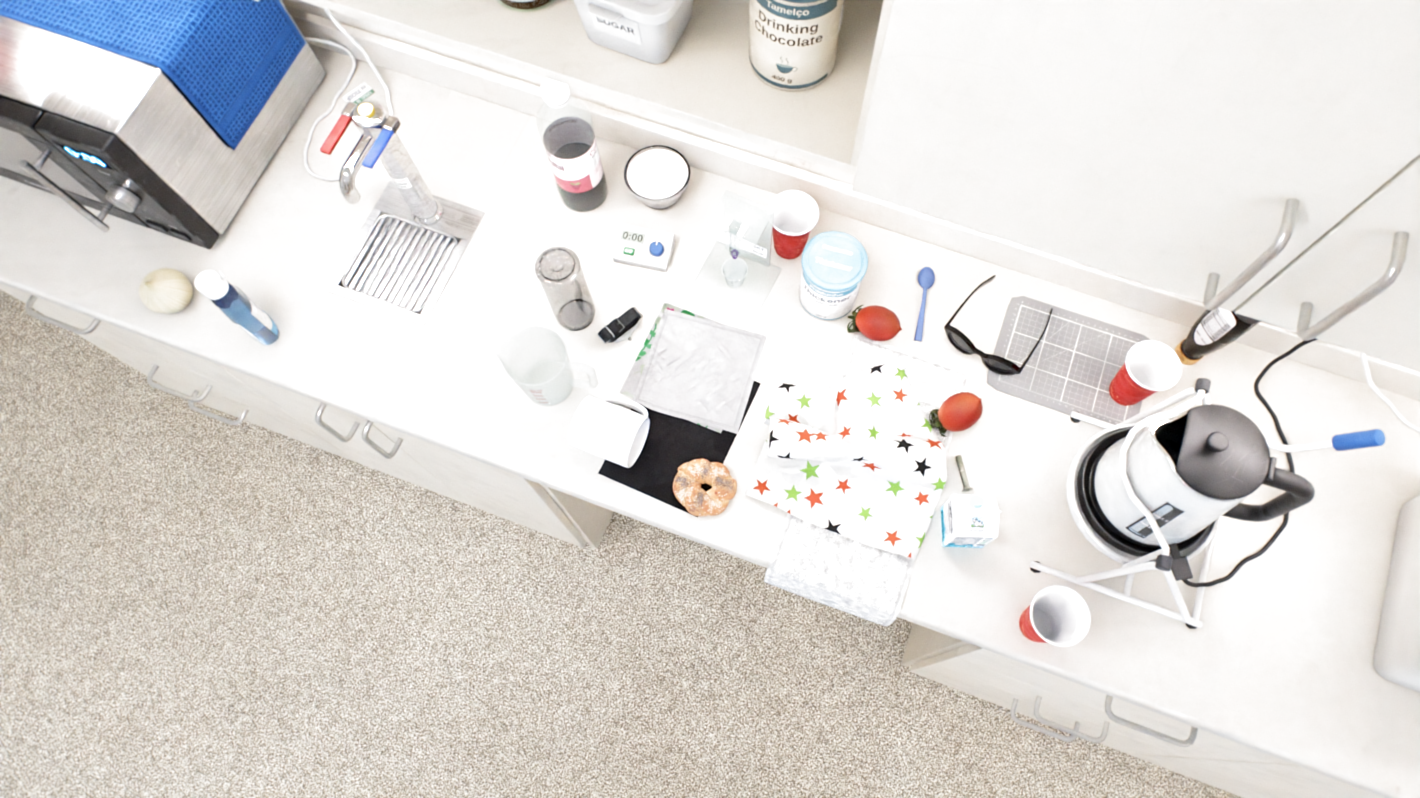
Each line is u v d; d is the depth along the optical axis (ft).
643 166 4.902
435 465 5.826
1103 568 4.390
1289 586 4.365
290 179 5.100
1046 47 2.251
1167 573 3.720
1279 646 4.271
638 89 3.187
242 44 4.575
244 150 4.869
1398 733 4.144
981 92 2.468
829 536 4.422
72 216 5.013
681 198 5.071
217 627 7.153
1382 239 2.432
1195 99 2.232
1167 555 3.659
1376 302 2.667
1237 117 2.236
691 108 3.161
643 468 4.546
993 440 4.605
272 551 7.356
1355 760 4.105
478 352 4.753
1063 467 4.559
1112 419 4.637
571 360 4.740
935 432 4.603
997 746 6.886
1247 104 2.190
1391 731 4.147
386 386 4.687
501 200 5.061
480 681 7.026
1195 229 2.660
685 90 3.187
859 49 3.250
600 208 5.047
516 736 6.893
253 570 7.304
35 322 8.024
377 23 3.330
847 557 4.388
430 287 4.878
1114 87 2.289
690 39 3.261
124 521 7.432
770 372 4.723
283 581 7.275
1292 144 2.251
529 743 6.877
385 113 4.220
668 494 4.502
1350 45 1.954
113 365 7.891
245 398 6.166
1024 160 2.654
